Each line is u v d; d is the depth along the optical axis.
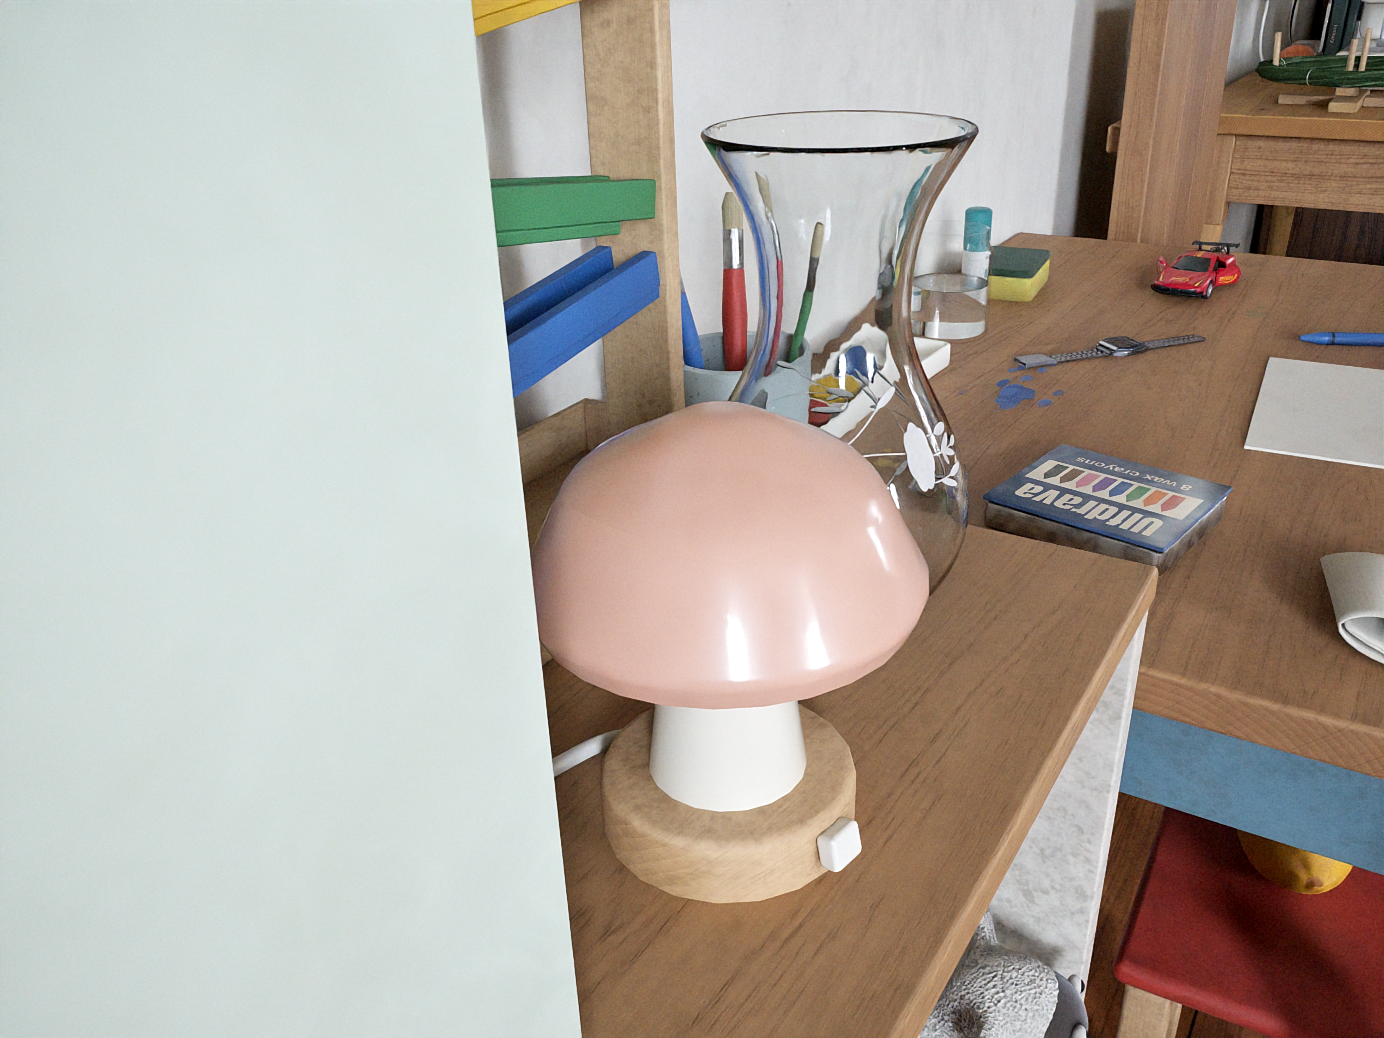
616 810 0.361
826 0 0.890
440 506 0.181
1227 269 1.127
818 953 0.332
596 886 0.359
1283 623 0.593
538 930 0.231
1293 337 1.010
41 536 0.127
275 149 0.142
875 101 1.000
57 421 0.126
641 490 0.309
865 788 0.397
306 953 0.176
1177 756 0.602
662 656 0.295
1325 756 0.528
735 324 0.717
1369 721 0.517
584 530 0.311
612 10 0.524
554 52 0.642
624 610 0.299
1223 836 0.862
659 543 0.298
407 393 0.169
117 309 0.129
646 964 0.331
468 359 0.179
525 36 0.620
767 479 0.307
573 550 0.313
